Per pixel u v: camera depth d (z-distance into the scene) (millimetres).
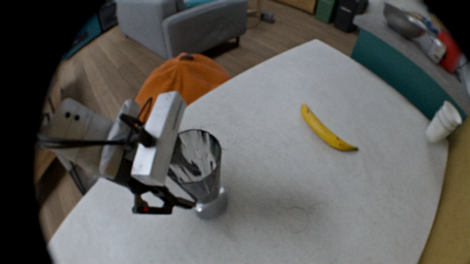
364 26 626
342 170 464
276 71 608
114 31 2309
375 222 411
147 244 349
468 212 290
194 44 1453
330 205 423
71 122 151
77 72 1749
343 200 430
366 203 430
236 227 387
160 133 169
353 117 547
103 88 1562
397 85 708
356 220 411
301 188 435
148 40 1495
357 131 524
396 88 721
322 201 425
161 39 1321
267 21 2289
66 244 302
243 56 1828
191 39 1389
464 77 618
